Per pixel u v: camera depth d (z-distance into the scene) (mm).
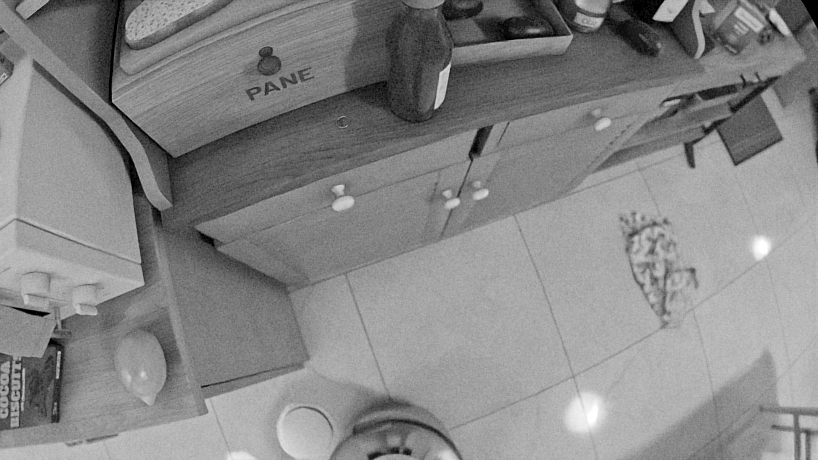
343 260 1136
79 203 384
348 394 1297
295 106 525
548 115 614
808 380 1243
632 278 1372
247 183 517
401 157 596
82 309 400
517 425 1271
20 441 452
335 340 1334
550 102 544
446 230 1217
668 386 1283
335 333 1339
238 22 365
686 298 1336
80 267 362
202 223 563
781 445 1181
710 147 1495
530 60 557
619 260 1387
